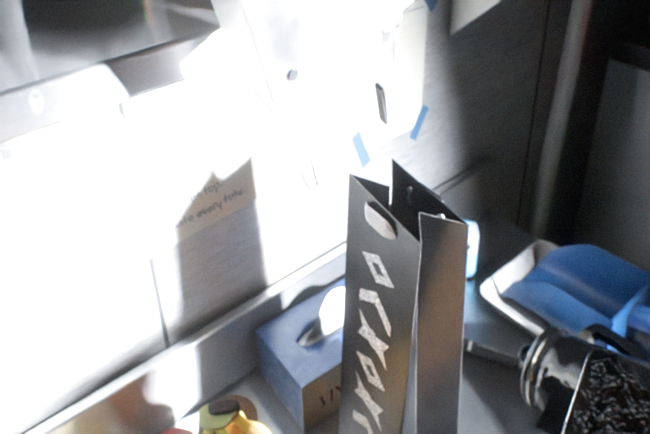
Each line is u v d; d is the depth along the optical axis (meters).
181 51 0.393
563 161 1.431
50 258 0.676
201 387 0.866
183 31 0.401
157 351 0.823
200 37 0.399
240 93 0.760
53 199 0.655
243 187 0.816
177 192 0.750
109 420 0.777
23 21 0.425
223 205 0.804
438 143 1.079
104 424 0.774
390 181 1.027
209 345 0.847
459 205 1.148
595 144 1.350
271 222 0.879
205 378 0.865
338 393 0.853
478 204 1.193
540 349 0.809
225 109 0.753
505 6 1.067
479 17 1.030
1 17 0.434
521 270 1.068
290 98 0.334
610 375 0.456
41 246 0.664
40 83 0.344
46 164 0.636
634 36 1.237
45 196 0.648
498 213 1.312
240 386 0.904
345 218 0.984
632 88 1.244
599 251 0.983
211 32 0.403
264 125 0.802
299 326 0.884
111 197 0.699
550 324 0.960
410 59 0.945
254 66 0.319
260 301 0.889
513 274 1.056
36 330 0.695
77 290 0.712
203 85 0.726
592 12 1.275
